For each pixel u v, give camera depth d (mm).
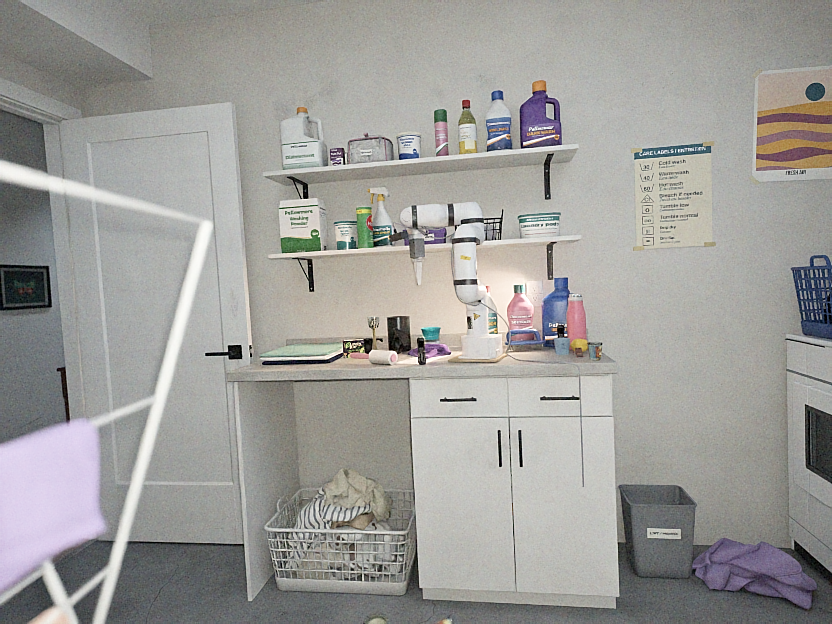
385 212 2290
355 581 2051
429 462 1902
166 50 2542
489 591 1963
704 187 2204
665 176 2225
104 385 2553
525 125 2155
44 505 489
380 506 2164
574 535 1837
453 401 1838
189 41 2521
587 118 2262
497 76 2309
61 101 2515
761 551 1956
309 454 2562
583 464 1816
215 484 2496
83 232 2516
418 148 2240
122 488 2574
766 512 2253
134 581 2242
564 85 2268
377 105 2400
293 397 2531
